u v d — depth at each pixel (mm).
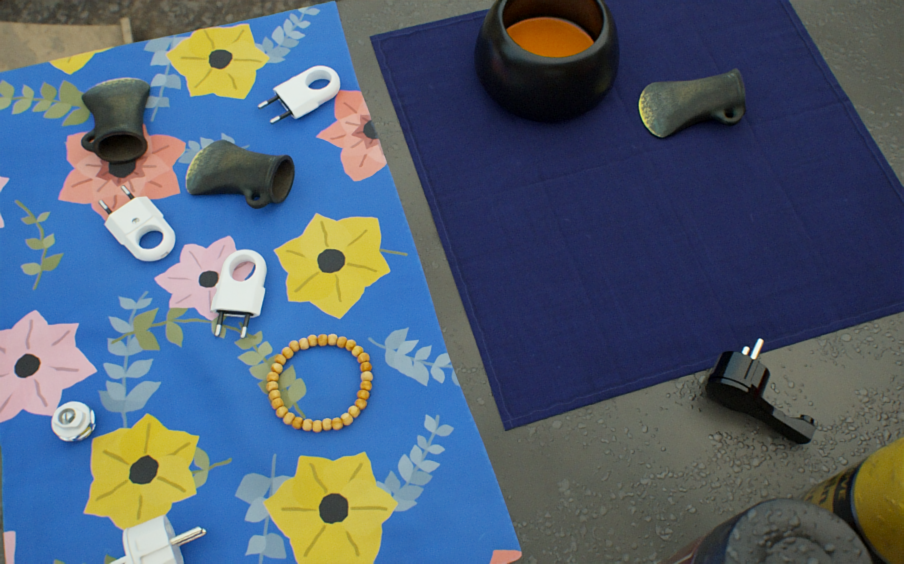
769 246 653
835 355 618
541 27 725
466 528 561
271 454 575
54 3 1849
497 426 591
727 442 589
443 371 606
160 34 1820
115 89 692
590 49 650
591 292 634
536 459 582
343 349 611
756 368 578
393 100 705
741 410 591
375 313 624
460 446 584
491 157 683
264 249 645
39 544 553
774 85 718
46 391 596
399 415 592
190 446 581
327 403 592
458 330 621
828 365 615
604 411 597
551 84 654
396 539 557
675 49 732
